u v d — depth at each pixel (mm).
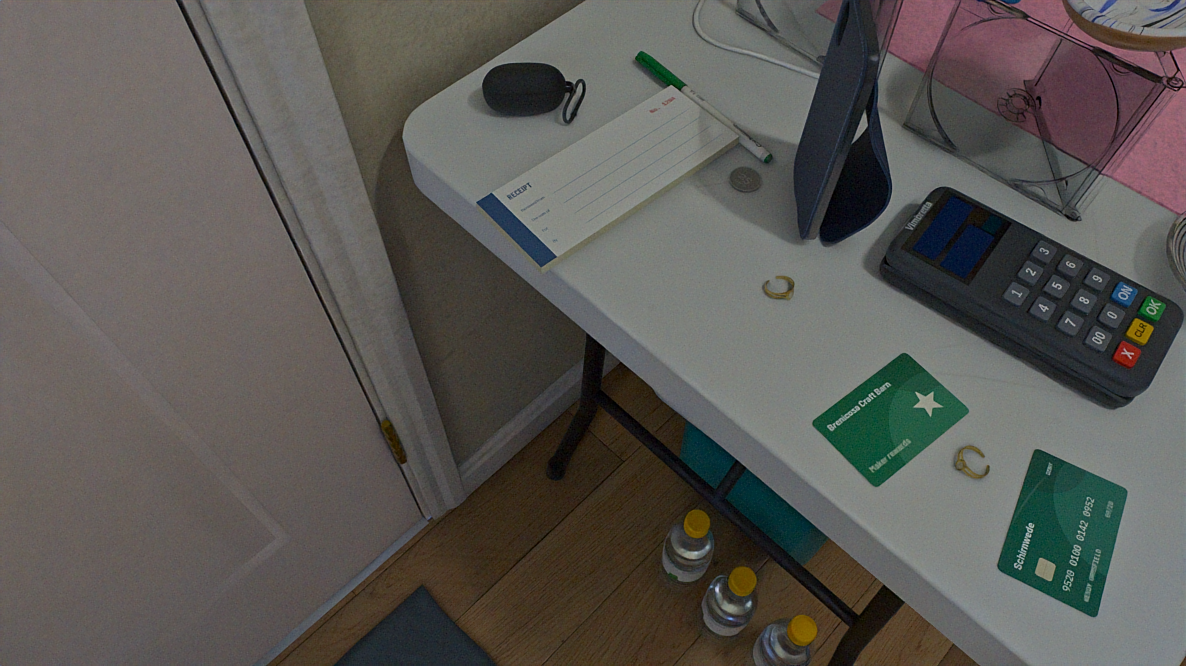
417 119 645
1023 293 525
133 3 472
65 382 605
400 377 910
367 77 627
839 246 584
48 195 506
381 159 692
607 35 700
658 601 1184
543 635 1158
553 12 736
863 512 482
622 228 591
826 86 528
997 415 516
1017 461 500
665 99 648
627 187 600
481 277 925
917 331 548
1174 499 488
